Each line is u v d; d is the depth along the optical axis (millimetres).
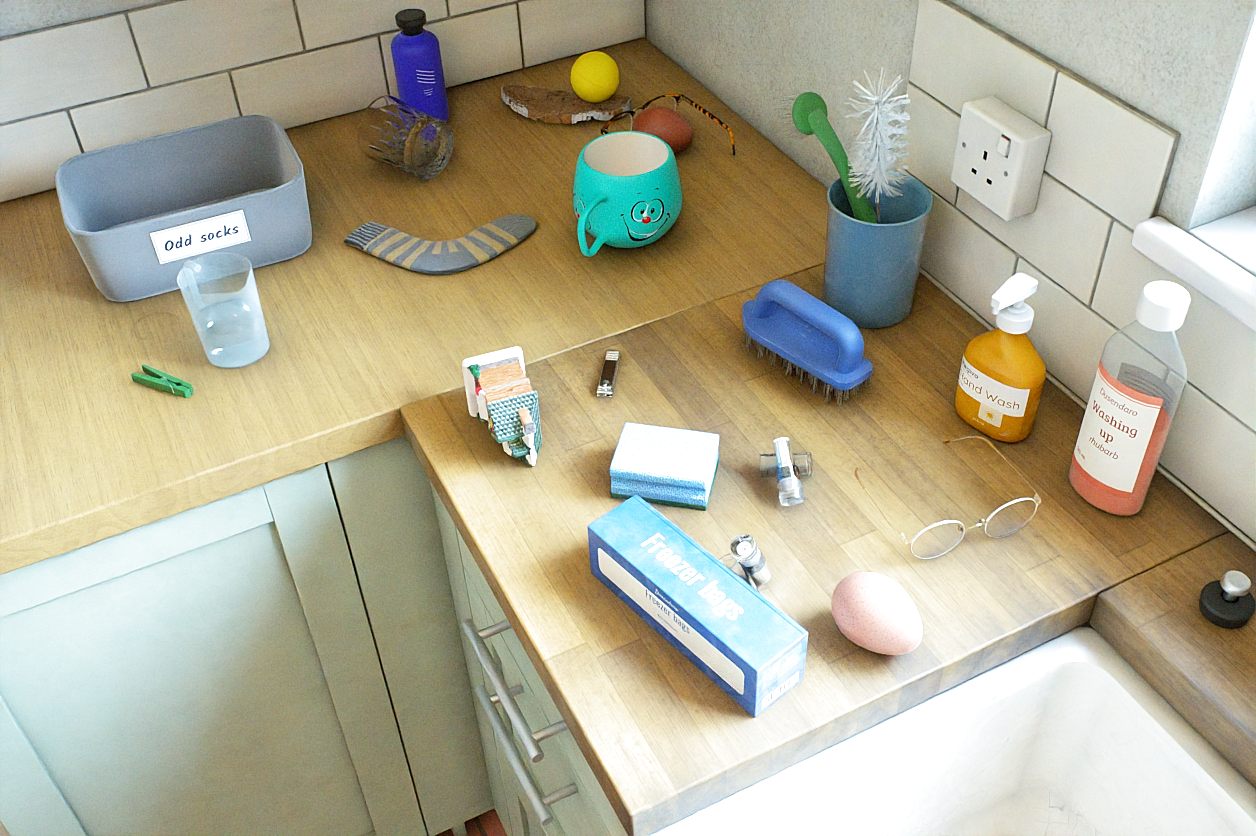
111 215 1495
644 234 1390
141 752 1408
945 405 1220
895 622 964
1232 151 1000
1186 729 989
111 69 1520
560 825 1370
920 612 1031
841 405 1225
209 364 1306
